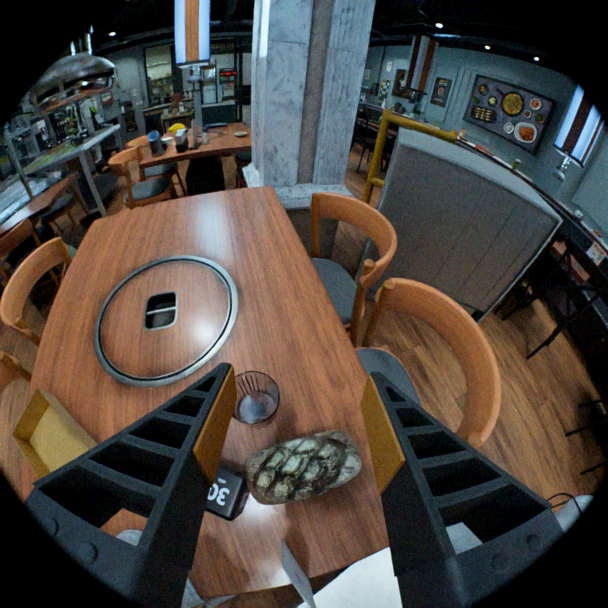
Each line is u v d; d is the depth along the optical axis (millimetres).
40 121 1401
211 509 232
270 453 285
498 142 2589
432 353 1350
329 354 488
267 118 795
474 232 968
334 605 245
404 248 1203
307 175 1098
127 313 498
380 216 796
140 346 449
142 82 3555
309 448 286
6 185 1042
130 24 2102
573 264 1005
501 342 1439
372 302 1573
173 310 562
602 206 1360
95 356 412
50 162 1191
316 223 967
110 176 2332
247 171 1284
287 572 158
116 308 502
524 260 926
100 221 752
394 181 965
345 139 967
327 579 306
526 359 1349
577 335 1430
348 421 401
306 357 479
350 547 253
